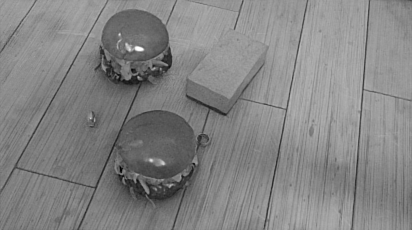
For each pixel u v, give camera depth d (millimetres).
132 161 777
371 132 946
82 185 828
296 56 1062
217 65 946
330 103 978
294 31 1088
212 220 812
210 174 861
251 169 874
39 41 1005
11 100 915
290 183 865
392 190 875
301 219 827
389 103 992
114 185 833
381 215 845
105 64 939
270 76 1005
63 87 943
